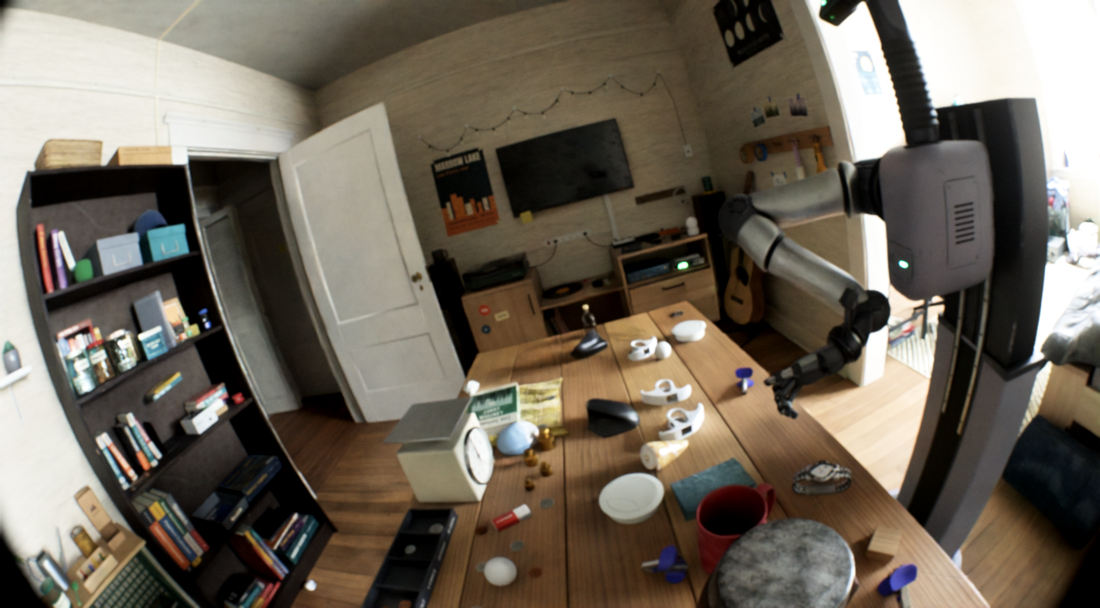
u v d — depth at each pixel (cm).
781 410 46.4
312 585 97.7
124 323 79.3
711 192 252.0
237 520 87.0
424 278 223.2
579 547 43.7
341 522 142.9
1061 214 99.3
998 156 24.3
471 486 56.4
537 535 47.7
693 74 252.8
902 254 38.2
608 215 283.9
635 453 61.4
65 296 44.5
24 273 30.4
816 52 116.3
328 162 211.5
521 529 49.6
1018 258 23.3
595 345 105.6
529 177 272.0
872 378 138.7
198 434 88.9
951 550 31.4
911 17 204.1
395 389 240.5
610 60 261.9
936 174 29.4
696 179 279.4
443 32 253.2
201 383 114.7
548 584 38.1
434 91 267.1
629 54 260.6
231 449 118.9
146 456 64.0
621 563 39.1
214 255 262.5
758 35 153.9
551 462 65.1
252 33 145.0
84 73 51.3
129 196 87.2
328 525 134.1
